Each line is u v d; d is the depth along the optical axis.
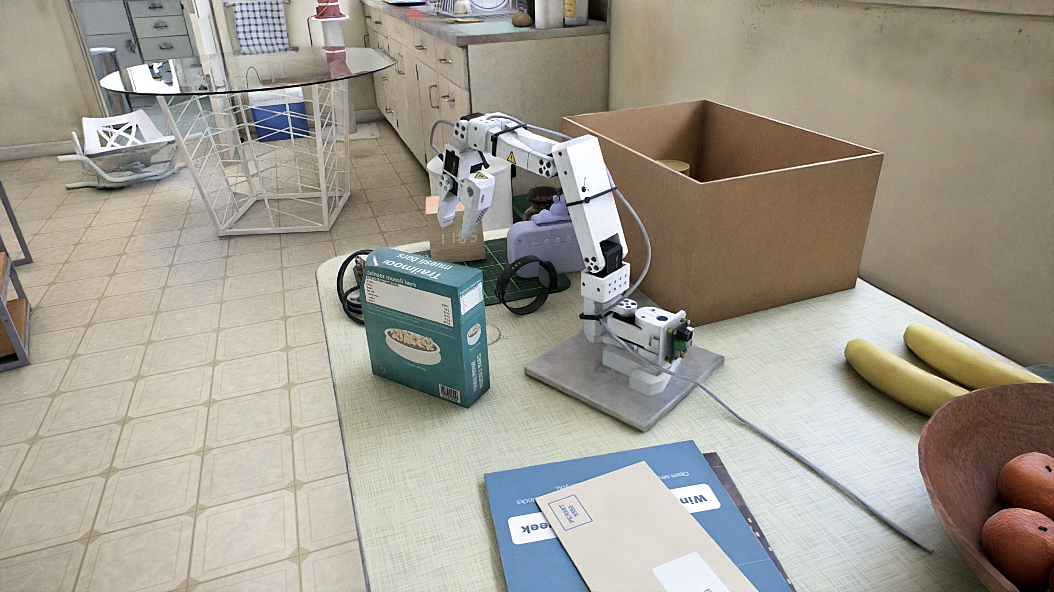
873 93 1.491
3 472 1.755
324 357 2.202
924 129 1.386
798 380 0.751
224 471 1.729
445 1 3.138
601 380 0.746
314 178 3.970
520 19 2.619
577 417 0.706
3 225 3.435
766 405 0.713
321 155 2.989
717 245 0.816
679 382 0.738
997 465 0.583
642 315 0.725
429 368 0.731
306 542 1.510
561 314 0.904
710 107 1.164
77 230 3.333
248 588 1.406
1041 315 1.226
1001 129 1.235
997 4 1.186
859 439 0.660
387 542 0.566
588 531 0.558
